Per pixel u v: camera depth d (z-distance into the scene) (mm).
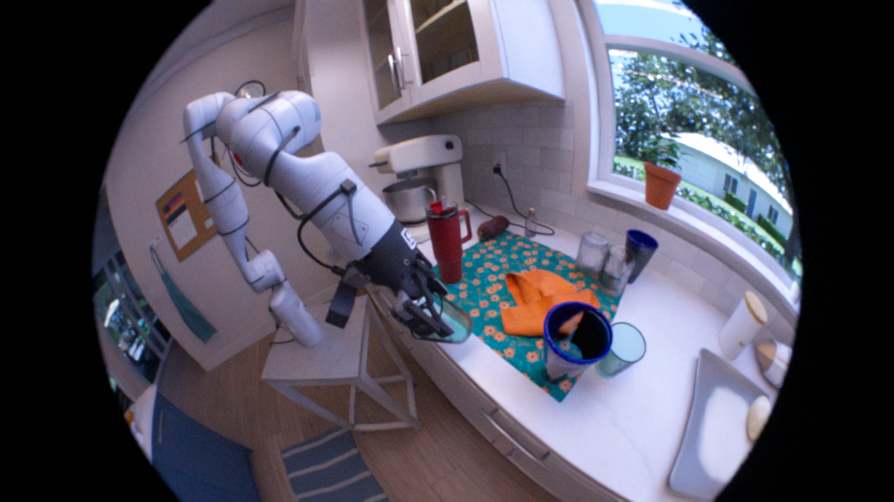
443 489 622
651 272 429
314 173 147
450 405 1039
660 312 318
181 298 743
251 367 1233
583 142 470
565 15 202
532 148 622
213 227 933
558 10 199
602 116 434
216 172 190
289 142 134
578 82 357
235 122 103
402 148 578
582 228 616
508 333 376
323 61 479
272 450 667
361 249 192
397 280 220
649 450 117
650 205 367
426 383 1176
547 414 241
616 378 249
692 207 303
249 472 419
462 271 565
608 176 538
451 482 654
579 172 536
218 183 201
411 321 217
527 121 573
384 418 989
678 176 254
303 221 163
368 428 830
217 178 195
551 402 256
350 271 252
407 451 817
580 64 309
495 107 634
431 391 1127
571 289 419
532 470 469
